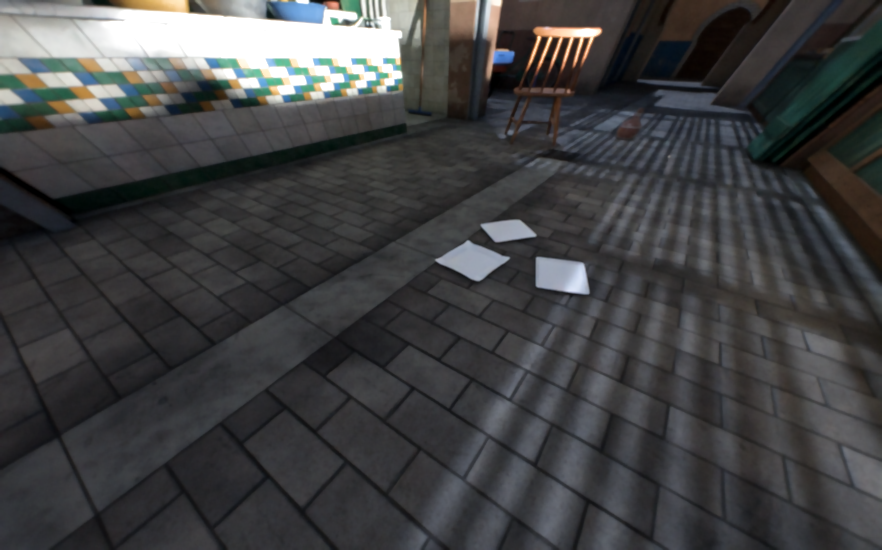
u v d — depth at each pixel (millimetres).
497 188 1502
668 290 863
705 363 660
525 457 503
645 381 621
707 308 804
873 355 684
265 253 987
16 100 938
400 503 447
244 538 413
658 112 3576
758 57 3675
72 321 732
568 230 1148
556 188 1506
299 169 1684
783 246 1075
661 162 1899
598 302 817
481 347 693
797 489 470
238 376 620
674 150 2146
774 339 722
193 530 419
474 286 866
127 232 1086
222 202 1309
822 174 1505
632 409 572
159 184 1350
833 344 709
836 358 676
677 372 641
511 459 499
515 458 500
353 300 814
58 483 464
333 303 803
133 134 1191
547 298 828
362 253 996
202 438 518
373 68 1888
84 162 1129
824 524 434
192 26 1151
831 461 503
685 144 2297
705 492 465
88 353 663
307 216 1211
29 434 519
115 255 974
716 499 458
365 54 1789
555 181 1586
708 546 413
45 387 591
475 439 524
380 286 864
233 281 867
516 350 681
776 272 944
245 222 1162
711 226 1193
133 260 943
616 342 704
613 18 4100
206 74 1264
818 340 718
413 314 776
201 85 1271
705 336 727
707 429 543
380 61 1897
